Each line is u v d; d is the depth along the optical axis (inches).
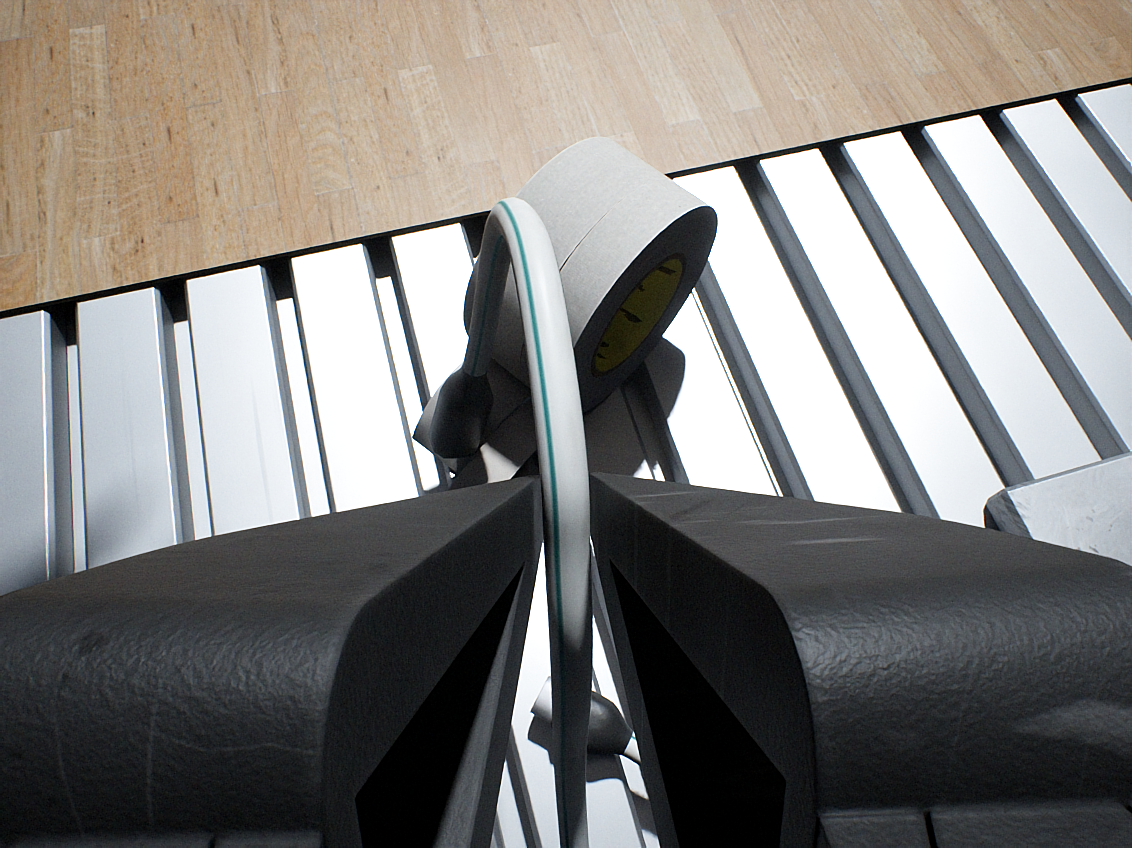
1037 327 10.62
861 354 10.16
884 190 11.34
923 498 9.42
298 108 11.49
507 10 12.52
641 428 10.13
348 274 10.40
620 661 3.66
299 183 10.91
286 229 10.57
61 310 10.40
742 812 2.69
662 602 2.59
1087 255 11.19
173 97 11.49
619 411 9.70
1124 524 8.80
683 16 12.61
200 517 9.43
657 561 2.63
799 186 11.32
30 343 9.80
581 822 6.52
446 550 2.22
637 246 7.30
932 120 11.90
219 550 2.07
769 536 2.11
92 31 12.00
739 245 10.83
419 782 2.81
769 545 1.99
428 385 9.75
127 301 10.11
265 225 10.59
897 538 1.97
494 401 8.94
